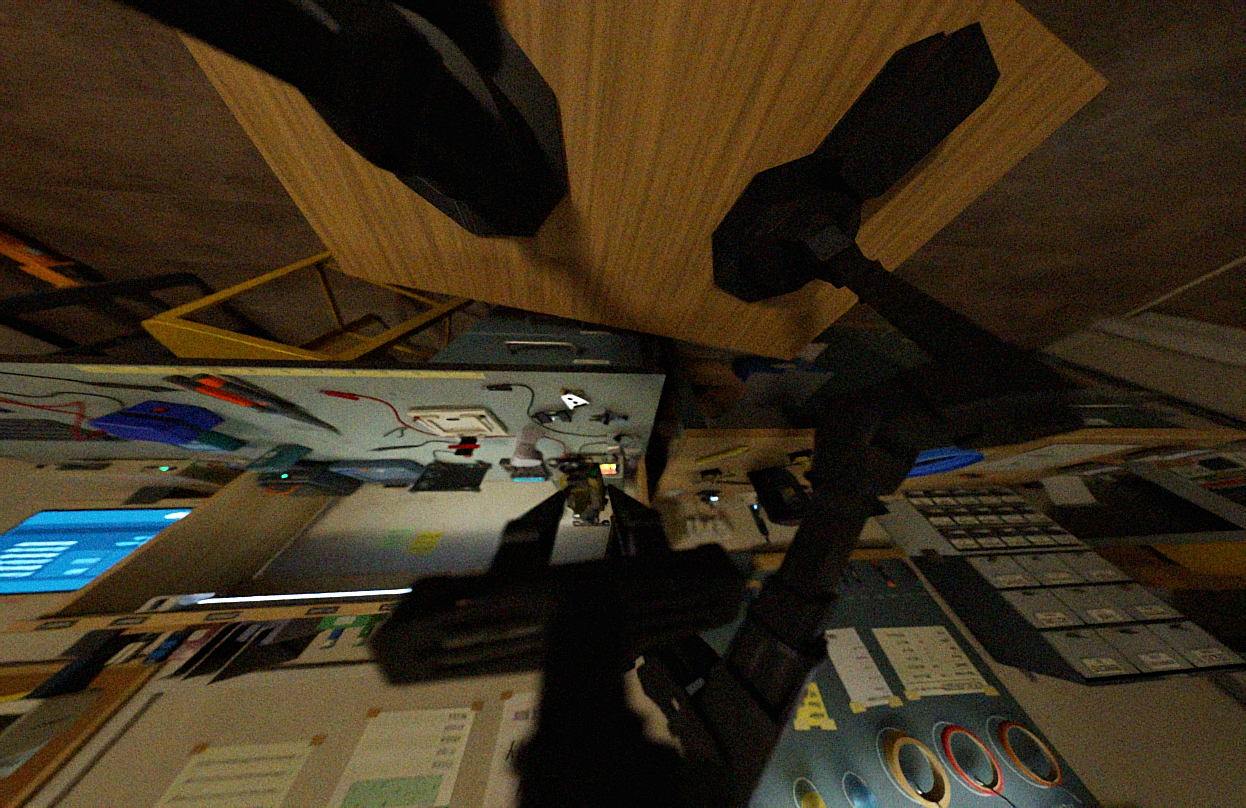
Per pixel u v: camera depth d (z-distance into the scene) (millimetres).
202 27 108
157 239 751
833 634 616
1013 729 513
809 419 1140
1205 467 790
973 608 639
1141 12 491
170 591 519
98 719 464
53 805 402
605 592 95
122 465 609
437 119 194
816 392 1101
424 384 425
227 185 654
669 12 211
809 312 477
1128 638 542
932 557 722
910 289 178
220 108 548
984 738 502
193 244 765
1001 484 833
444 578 104
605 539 778
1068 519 925
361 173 289
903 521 796
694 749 145
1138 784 478
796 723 503
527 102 245
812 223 254
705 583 105
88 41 475
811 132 274
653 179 303
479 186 253
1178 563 644
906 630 630
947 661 588
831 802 437
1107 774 485
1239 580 645
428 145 199
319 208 315
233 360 385
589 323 624
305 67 135
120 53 487
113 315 955
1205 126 630
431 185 251
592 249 367
